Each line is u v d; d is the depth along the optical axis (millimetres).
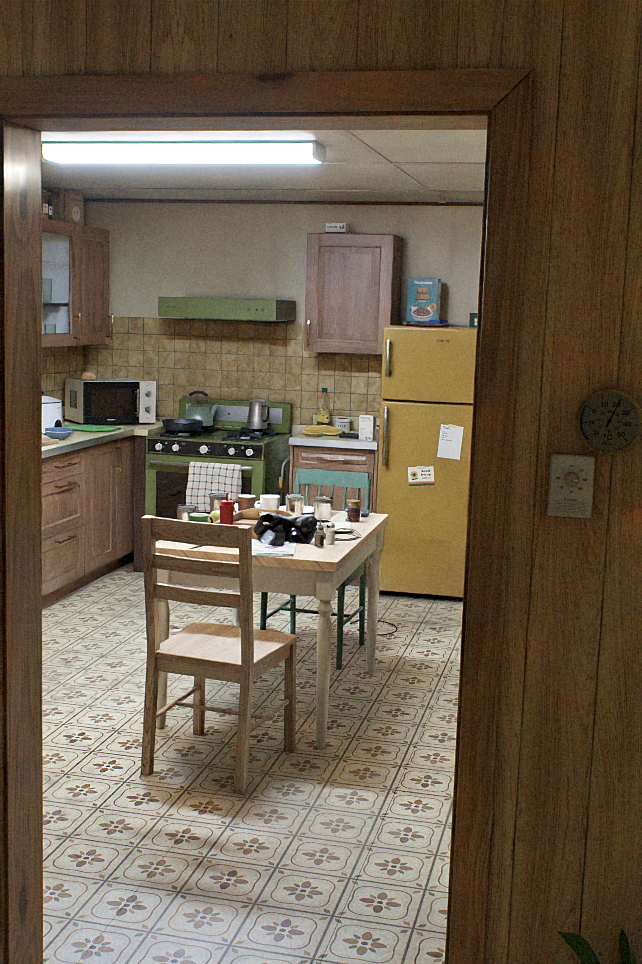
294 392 7620
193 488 7087
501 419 2165
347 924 3237
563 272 2119
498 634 2220
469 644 2236
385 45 2141
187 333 7741
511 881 2295
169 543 4614
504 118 2093
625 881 2239
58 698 5001
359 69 2158
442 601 6889
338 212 7396
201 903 3326
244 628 4026
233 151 4823
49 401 6759
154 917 3242
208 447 7110
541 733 2241
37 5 2289
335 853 3658
